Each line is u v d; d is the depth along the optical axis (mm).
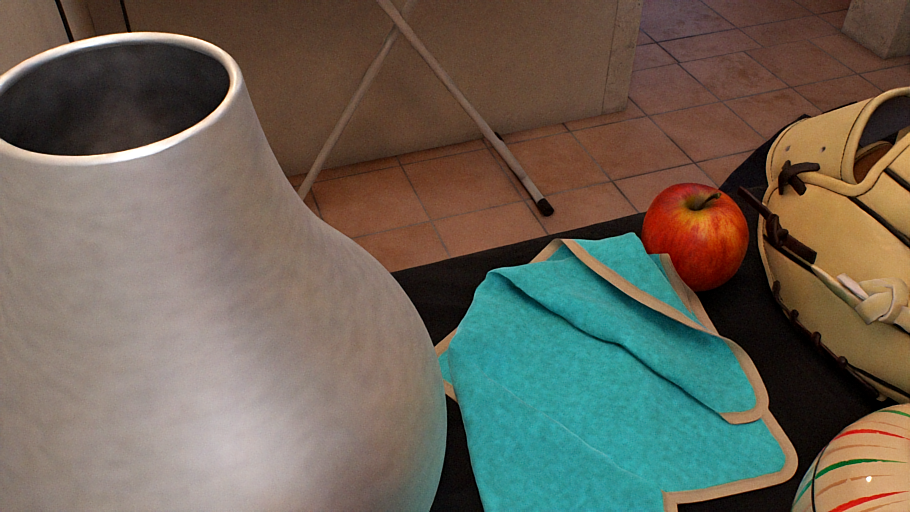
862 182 443
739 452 437
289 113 2034
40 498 263
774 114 2392
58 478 261
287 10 1865
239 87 251
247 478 267
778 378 477
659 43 2721
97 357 251
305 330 280
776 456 435
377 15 1948
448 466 431
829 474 318
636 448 431
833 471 317
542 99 2276
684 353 485
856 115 472
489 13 2048
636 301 514
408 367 319
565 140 2284
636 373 468
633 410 450
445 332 502
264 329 267
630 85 2513
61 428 259
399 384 310
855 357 454
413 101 2136
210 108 300
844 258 444
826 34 2776
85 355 251
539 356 483
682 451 436
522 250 554
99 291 242
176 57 284
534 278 514
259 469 268
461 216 2028
